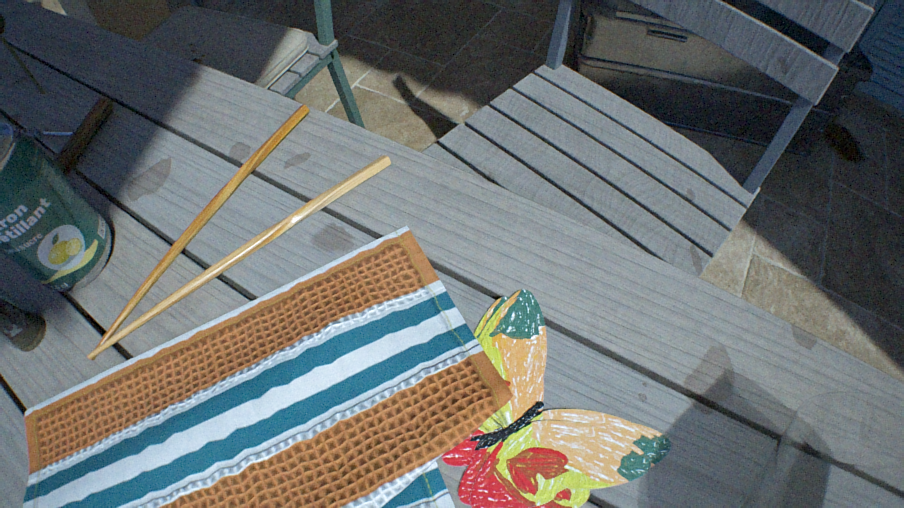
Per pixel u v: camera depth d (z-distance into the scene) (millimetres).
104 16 1005
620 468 236
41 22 518
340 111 1449
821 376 255
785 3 491
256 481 232
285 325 280
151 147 372
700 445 241
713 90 1232
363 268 301
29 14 536
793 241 1161
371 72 1541
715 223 654
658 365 266
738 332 273
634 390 259
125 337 284
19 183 226
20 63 393
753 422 247
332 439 243
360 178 335
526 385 262
